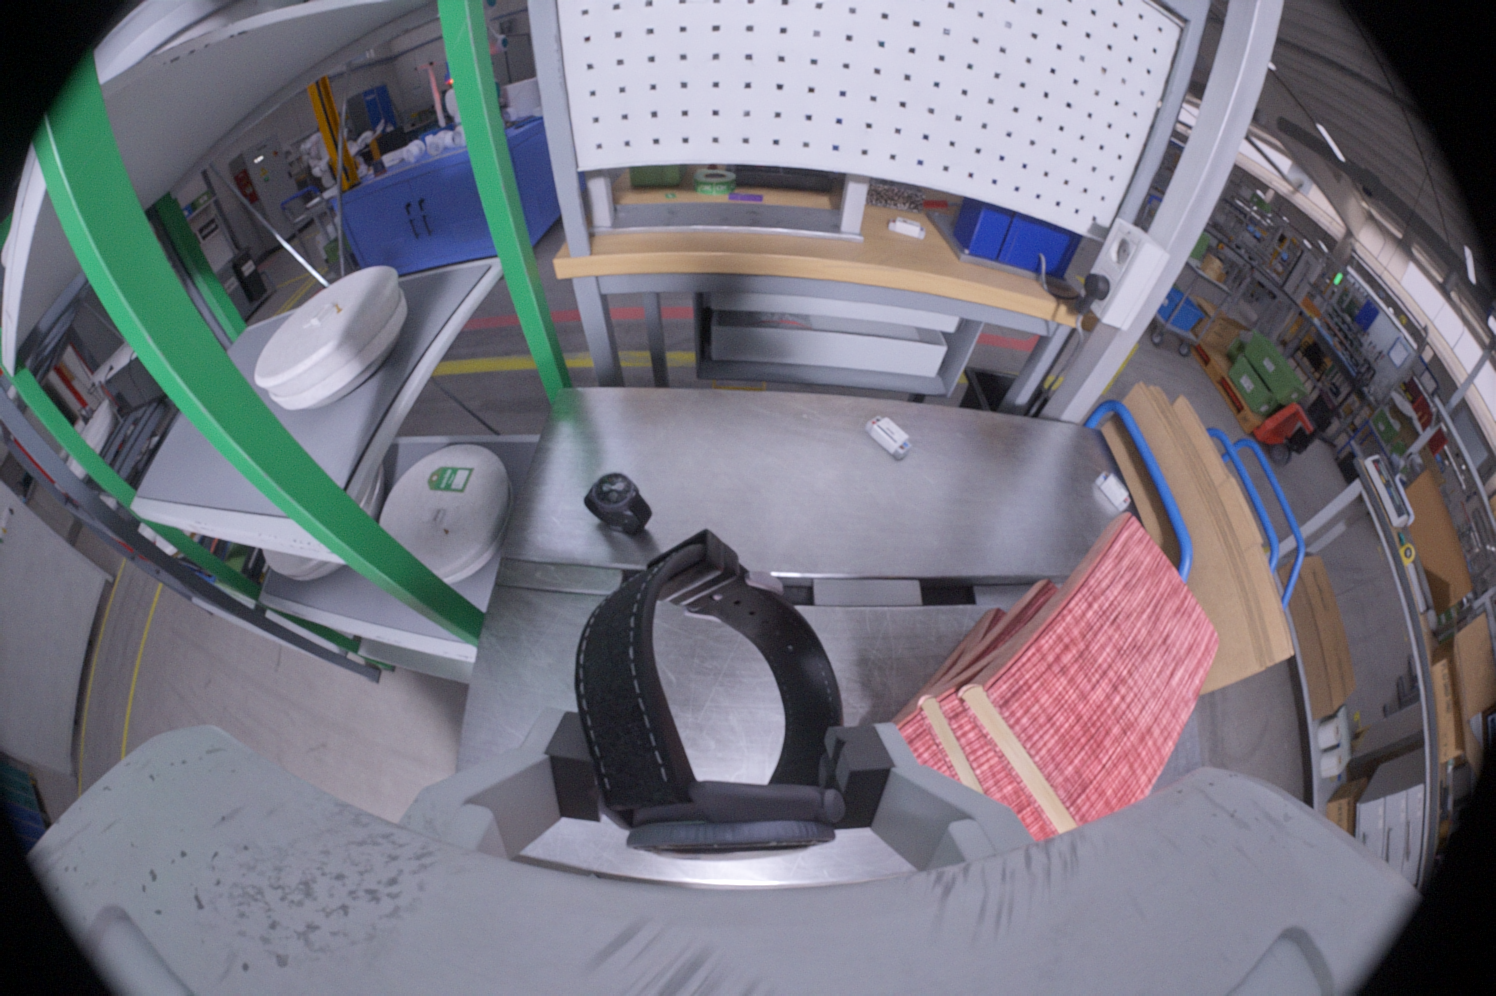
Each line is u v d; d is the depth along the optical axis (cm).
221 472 29.7
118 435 41.4
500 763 6.2
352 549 25.5
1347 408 174.5
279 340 29.8
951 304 62.8
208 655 93.4
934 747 25.3
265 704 90.4
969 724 20.4
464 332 193.7
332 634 81.9
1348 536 135.5
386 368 37.0
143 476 33.5
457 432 156.2
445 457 68.1
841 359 80.1
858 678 40.1
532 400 165.1
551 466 53.0
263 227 336.6
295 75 17.6
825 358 80.1
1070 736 16.8
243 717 85.2
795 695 13.0
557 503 50.1
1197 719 93.5
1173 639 19.0
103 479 20.1
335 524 23.7
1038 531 49.2
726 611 12.4
